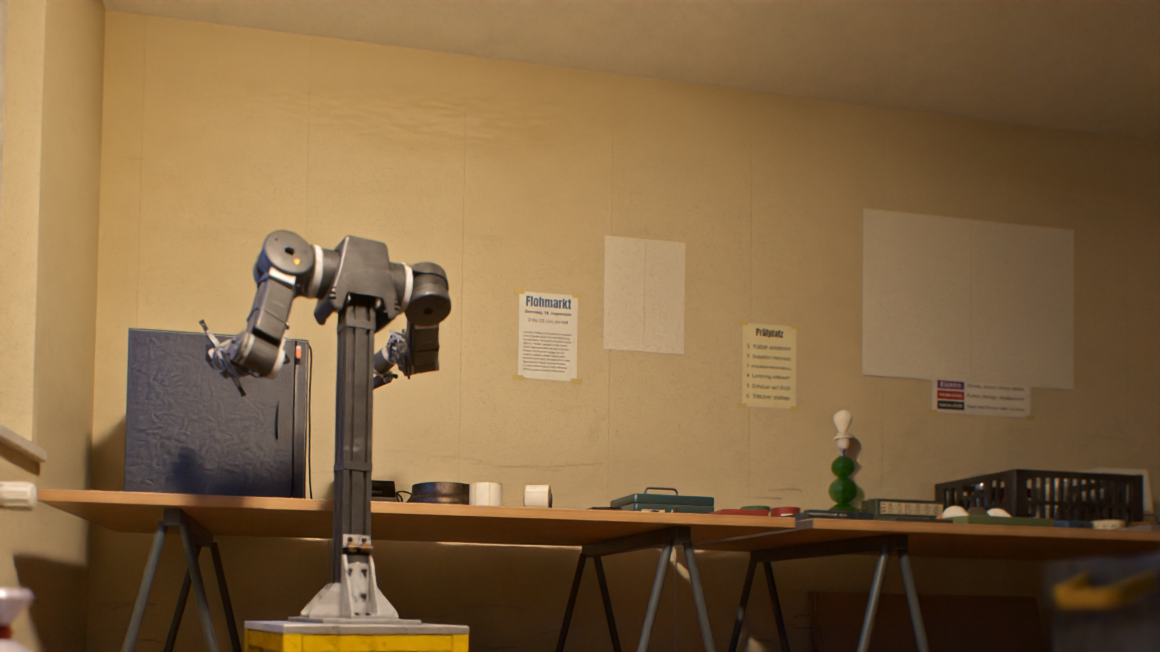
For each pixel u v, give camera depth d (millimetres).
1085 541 2339
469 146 2877
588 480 2920
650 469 2959
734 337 3022
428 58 2860
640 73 2965
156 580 2677
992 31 2724
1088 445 3254
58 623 2324
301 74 2788
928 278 3153
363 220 2811
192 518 2107
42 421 2142
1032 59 2858
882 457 3108
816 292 3079
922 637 2234
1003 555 2919
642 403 2959
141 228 2693
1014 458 3199
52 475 2238
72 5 2319
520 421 2885
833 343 3086
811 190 3085
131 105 2696
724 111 3035
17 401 2056
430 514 1966
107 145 2681
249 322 1563
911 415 3132
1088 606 754
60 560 2330
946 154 3180
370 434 1692
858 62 2888
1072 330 3250
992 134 3215
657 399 2969
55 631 2297
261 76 2766
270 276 1590
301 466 2215
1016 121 3216
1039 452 3218
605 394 2938
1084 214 3274
